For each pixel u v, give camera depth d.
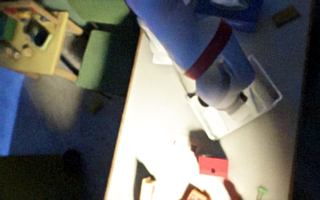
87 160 1.933
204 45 0.412
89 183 1.894
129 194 0.854
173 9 0.385
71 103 2.066
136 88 0.919
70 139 2.007
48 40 1.589
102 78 1.468
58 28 1.595
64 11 1.681
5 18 1.691
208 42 0.409
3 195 1.258
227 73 0.457
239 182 0.766
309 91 1.590
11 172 1.333
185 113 0.851
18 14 1.532
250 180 0.759
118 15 1.262
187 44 0.410
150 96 0.898
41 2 1.602
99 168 1.893
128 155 0.880
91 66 1.504
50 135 2.066
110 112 1.953
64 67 2.152
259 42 0.825
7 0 1.676
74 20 1.812
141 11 0.387
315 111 1.560
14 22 1.694
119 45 1.476
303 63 0.776
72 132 2.014
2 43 1.724
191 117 0.842
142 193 0.768
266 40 0.820
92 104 2.010
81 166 1.938
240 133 0.790
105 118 1.955
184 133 0.839
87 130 1.980
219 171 0.702
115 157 0.894
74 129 2.014
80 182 1.864
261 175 0.753
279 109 0.772
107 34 1.513
